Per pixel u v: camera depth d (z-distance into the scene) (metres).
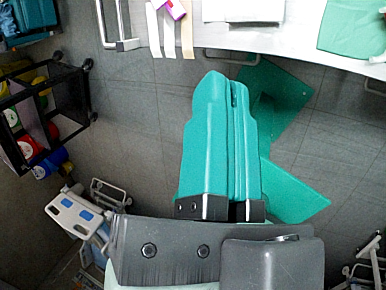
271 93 1.142
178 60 1.288
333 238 1.612
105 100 1.837
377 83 0.797
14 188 2.425
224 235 0.061
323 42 0.248
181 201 0.089
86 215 2.103
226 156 0.083
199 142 0.090
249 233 0.065
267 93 1.154
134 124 1.861
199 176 0.081
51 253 3.281
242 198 0.081
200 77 1.300
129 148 2.123
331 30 0.232
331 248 1.704
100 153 2.474
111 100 1.801
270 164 0.423
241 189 0.082
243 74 1.150
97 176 2.940
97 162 2.661
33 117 1.381
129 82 1.581
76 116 1.895
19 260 2.565
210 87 0.098
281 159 1.399
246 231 0.065
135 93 1.626
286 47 0.284
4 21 1.042
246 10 0.259
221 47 0.333
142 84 1.539
